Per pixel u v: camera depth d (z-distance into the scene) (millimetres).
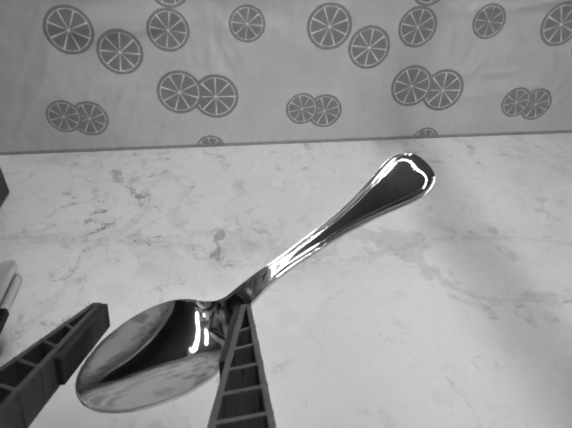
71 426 257
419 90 516
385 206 179
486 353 302
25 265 361
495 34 491
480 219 421
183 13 444
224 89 490
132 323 150
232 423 100
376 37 478
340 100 512
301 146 529
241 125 514
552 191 461
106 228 400
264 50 472
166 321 157
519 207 438
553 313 331
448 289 348
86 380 134
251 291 159
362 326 318
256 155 510
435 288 349
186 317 160
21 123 484
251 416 101
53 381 125
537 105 544
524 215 427
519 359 298
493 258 378
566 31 499
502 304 337
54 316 320
